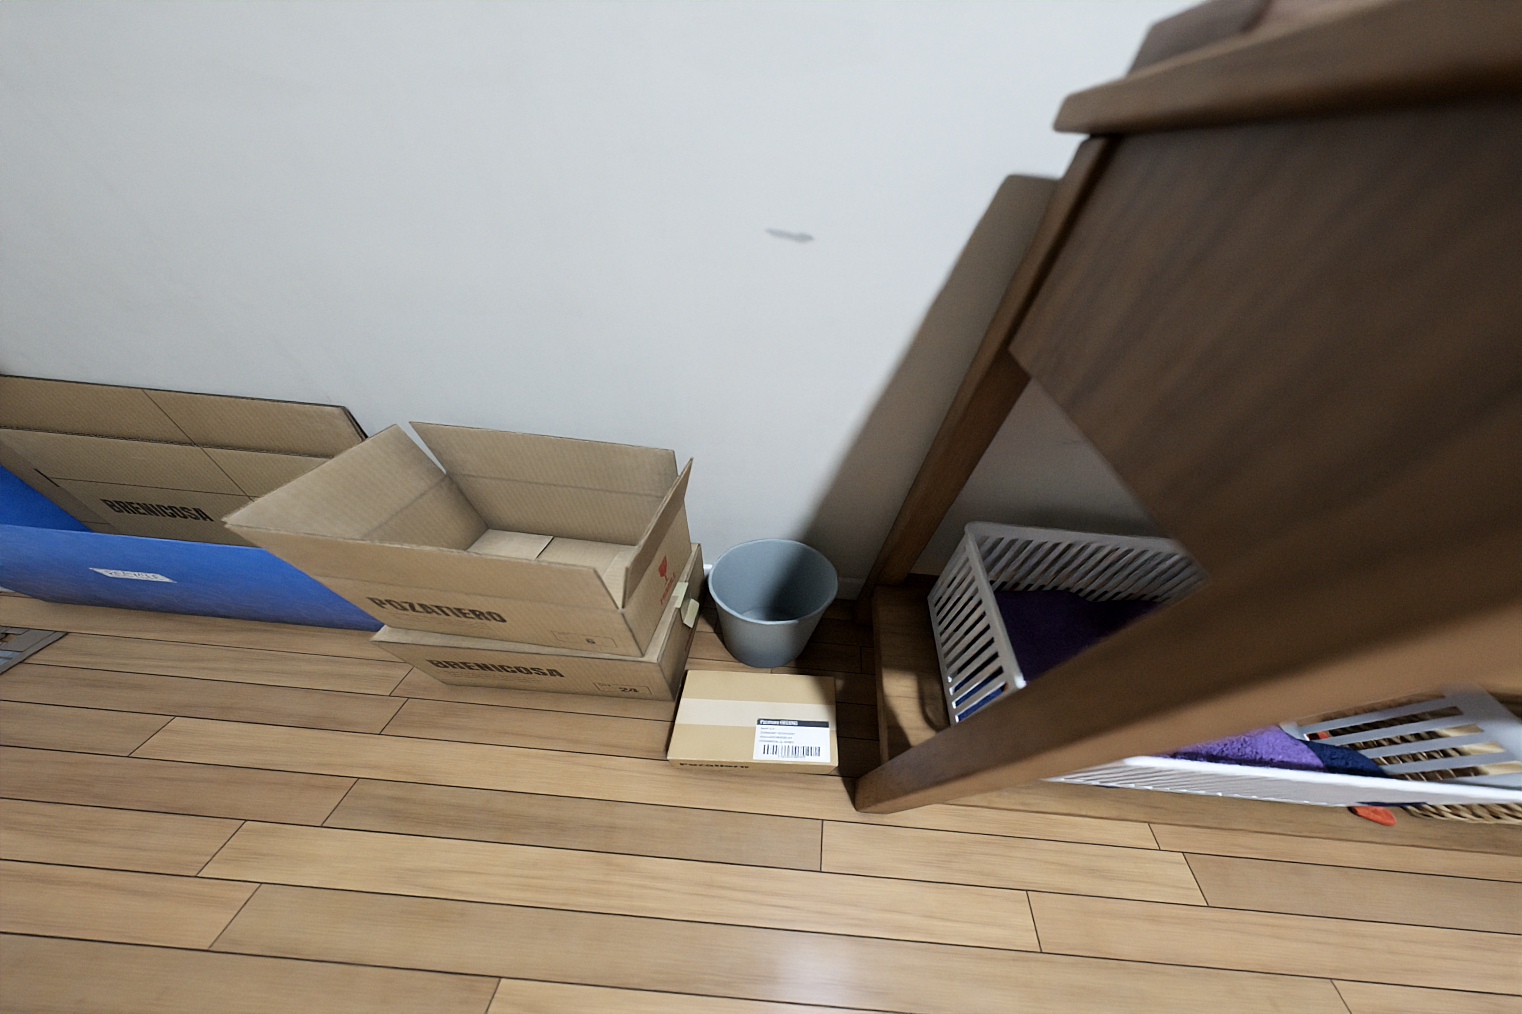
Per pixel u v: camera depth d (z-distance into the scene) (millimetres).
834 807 567
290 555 389
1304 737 511
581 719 629
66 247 410
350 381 512
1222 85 150
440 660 559
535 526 643
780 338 431
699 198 342
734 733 554
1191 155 196
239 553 509
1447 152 113
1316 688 125
